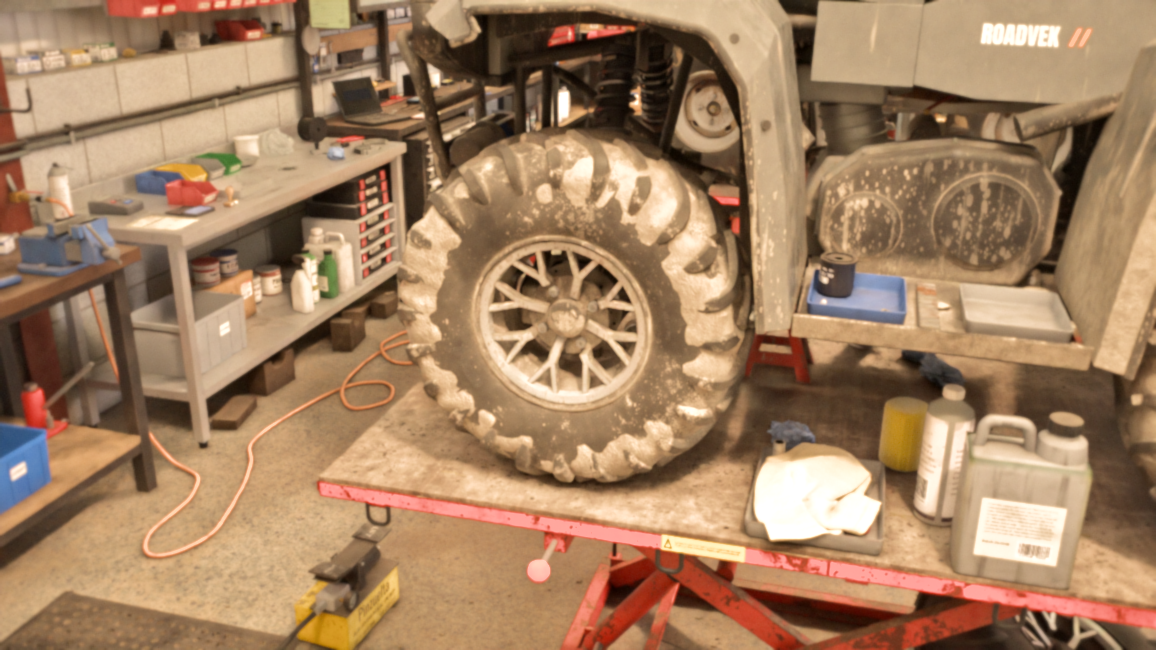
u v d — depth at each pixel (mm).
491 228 1811
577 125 9358
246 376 4553
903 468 2040
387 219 5276
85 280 3129
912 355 2575
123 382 3459
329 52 5571
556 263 2291
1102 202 1750
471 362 1924
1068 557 1667
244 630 2885
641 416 1864
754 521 1875
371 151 4999
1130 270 1541
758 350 2490
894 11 1890
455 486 1991
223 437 4001
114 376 3973
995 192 1930
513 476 2030
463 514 1957
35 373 3775
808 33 2009
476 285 1876
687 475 2041
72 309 3851
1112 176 1723
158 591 3064
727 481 2020
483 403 1944
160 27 4582
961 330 1800
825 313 1793
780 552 1804
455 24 1688
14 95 3610
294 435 4023
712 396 1831
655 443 1873
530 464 1978
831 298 1906
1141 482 2032
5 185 3557
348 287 4944
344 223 4933
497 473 2041
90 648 2813
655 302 1783
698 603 3032
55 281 3015
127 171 4193
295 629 2661
